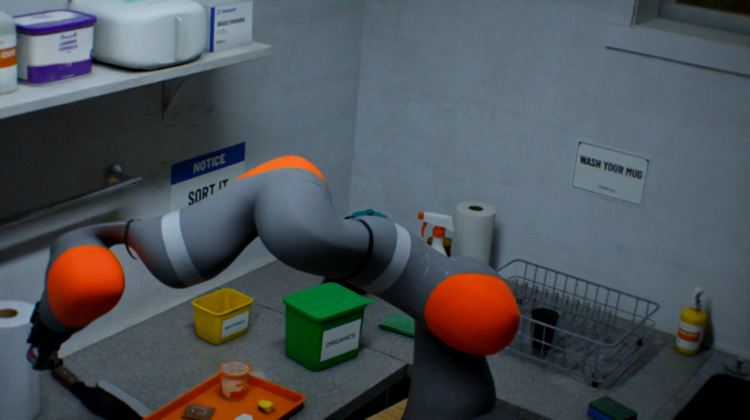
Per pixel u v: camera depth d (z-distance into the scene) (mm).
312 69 3246
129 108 2682
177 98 2810
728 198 2907
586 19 3001
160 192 2850
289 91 3183
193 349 2786
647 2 2969
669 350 2985
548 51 3085
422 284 2080
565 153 3133
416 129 3387
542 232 3235
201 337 2838
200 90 2873
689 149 2933
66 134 2541
